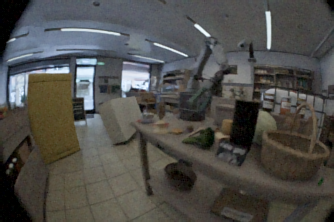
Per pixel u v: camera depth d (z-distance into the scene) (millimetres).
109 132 1633
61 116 918
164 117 869
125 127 1766
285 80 1923
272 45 1767
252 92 2586
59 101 874
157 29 2089
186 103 831
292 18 558
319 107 524
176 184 666
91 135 1840
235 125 344
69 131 1052
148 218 535
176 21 1761
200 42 2745
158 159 1440
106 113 1573
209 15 1444
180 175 848
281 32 1101
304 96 739
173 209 659
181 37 2523
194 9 1325
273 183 160
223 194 472
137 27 1904
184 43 2914
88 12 882
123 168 1127
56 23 584
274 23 979
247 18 1214
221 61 437
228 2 971
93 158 1149
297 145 229
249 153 334
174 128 580
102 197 610
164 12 1443
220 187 683
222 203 416
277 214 326
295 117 238
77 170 798
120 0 915
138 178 1009
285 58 1800
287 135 273
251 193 224
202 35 2306
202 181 773
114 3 941
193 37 2474
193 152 366
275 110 1043
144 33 2238
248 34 1747
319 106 524
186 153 359
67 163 814
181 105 867
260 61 2427
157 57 4418
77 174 739
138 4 1127
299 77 1525
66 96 988
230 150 304
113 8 1061
